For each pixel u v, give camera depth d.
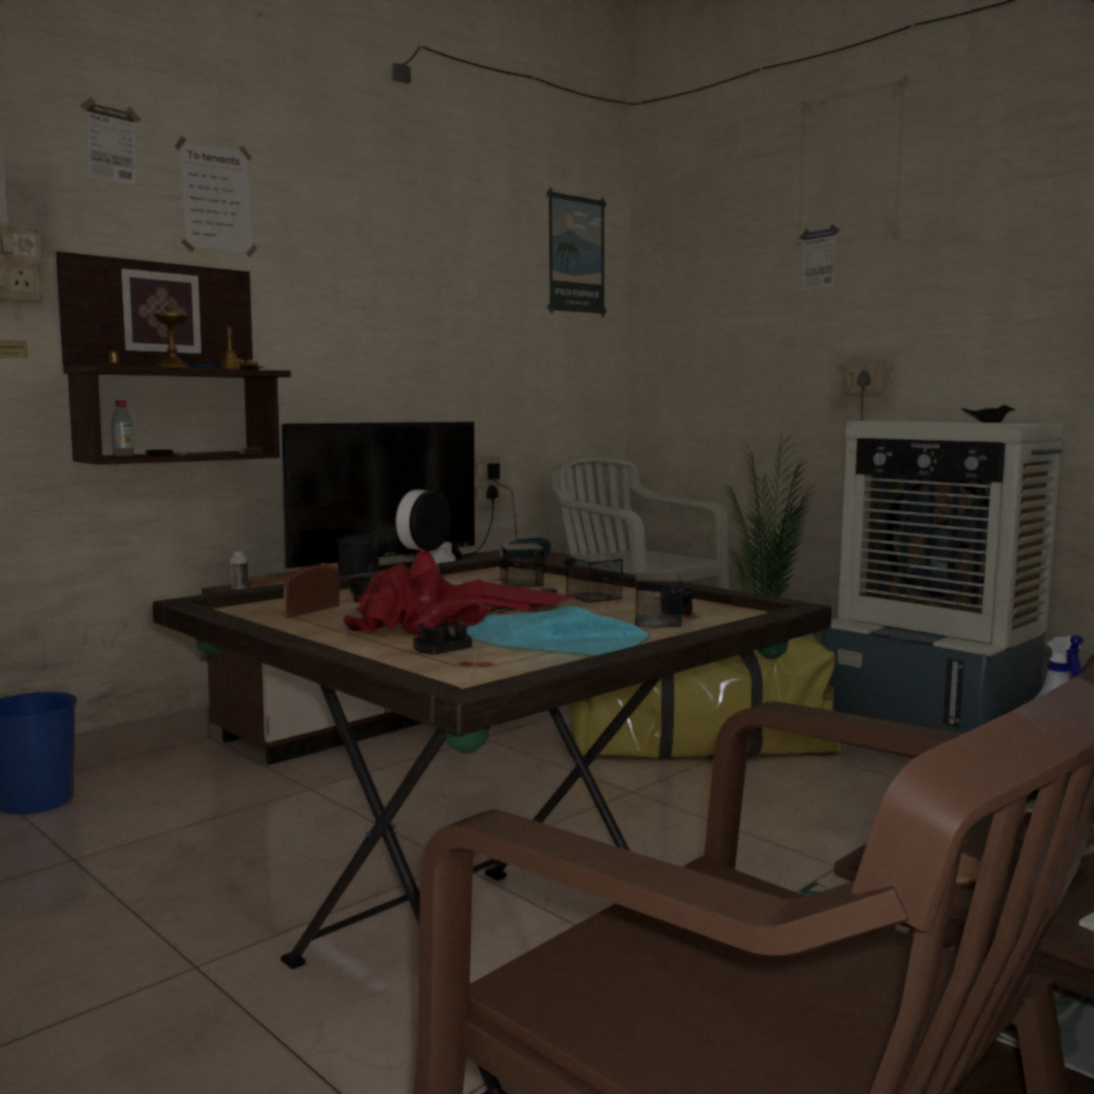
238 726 2.922
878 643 3.057
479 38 3.573
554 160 3.886
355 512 3.157
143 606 2.929
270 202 3.079
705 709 2.885
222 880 2.183
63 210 2.669
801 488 3.760
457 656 1.456
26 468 2.669
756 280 3.816
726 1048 0.947
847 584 3.225
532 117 3.785
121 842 2.368
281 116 3.076
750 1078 0.905
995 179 3.165
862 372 3.485
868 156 3.455
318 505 3.061
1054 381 3.096
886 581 3.380
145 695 2.961
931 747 1.120
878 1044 0.954
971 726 2.875
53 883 2.165
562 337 4.013
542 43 3.782
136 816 2.517
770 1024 0.984
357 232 3.304
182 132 2.869
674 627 1.654
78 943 1.926
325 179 3.203
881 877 0.683
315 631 1.610
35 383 2.664
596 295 4.124
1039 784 0.684
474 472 3.485
